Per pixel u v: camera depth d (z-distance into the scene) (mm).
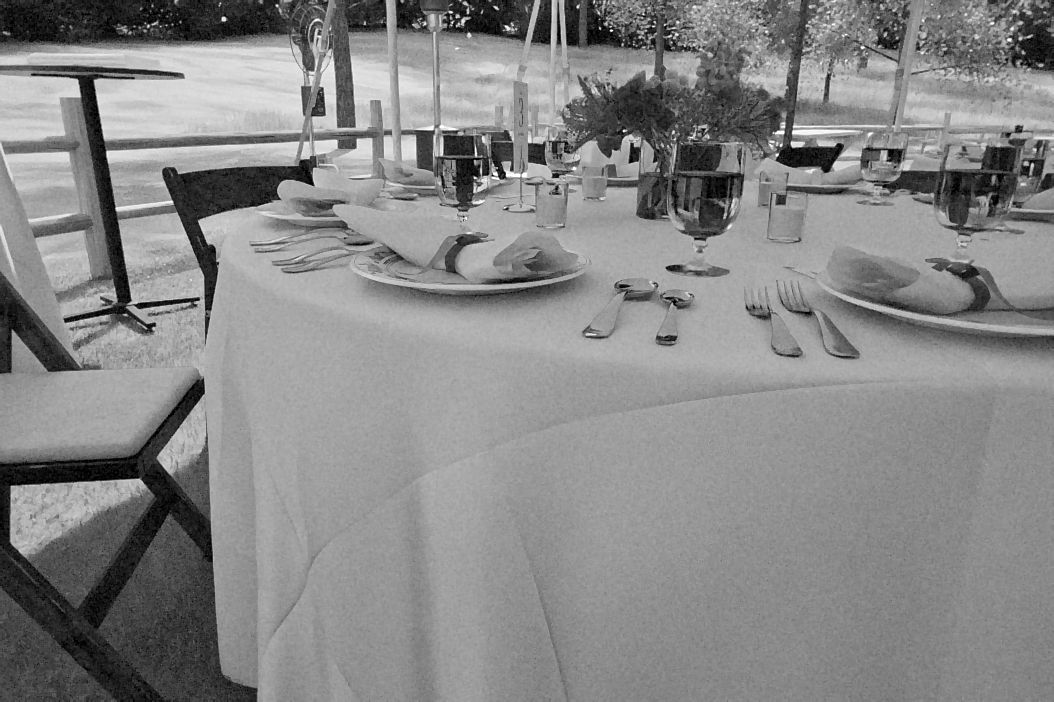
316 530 718
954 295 556
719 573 546
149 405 1158
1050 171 2414
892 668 547
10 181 2356
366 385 645
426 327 588
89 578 1461
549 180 1733
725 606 559
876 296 643
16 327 1309
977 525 517
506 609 585
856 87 29644
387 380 630
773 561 538
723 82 1012
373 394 645
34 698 1164
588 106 1145
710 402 507
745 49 1062
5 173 2338
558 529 568
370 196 1161
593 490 552
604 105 1165
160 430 1127
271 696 870
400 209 1122
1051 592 517
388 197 1375
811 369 496
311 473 696
